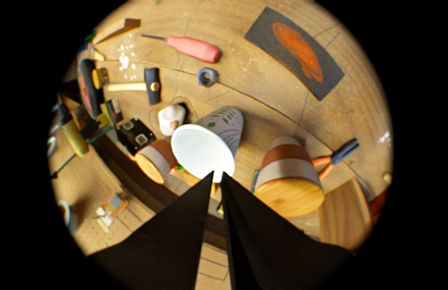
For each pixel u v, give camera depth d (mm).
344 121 113
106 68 228
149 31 130
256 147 215
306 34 70
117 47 167
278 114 162
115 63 206
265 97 154
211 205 413
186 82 185
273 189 105
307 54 85
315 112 132
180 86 195
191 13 99
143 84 196
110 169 347
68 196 150
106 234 172
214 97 186
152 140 319
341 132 124
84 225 140
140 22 114
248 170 261
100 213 188
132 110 303
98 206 214
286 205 114
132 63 191
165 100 229
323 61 80
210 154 174
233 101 178
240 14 88
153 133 325
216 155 174
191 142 159
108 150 395
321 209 192
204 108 207
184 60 159
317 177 92
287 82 128
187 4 87
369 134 91
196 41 116
